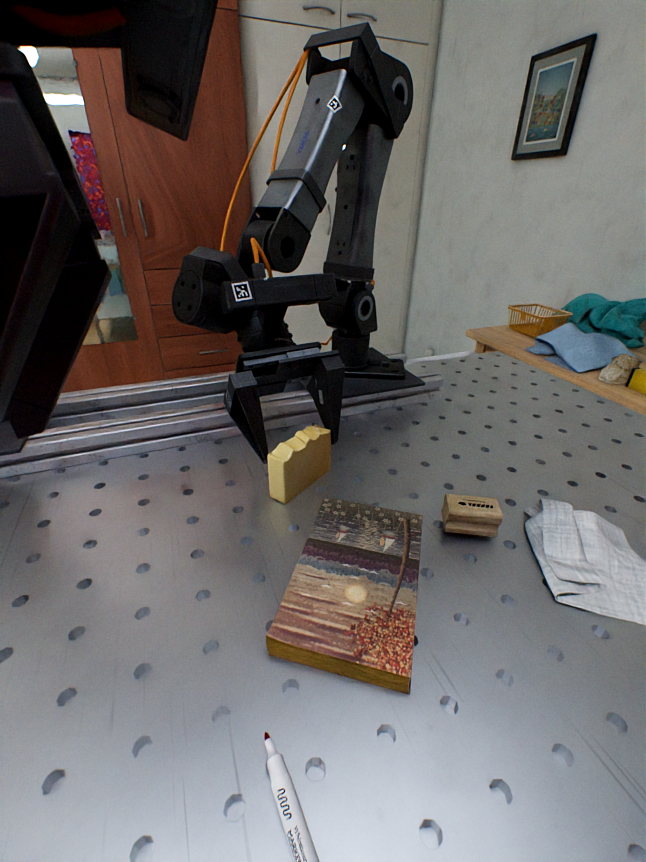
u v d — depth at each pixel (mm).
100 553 390
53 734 258
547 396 714
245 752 251
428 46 2048
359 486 485
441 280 2365
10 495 464
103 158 1770
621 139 1343
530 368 833
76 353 204
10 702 274
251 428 434
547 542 392
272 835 218
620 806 229
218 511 444
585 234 1515
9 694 278
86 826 220
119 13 134
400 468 519
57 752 249
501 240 1896
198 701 276
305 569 348
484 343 1362
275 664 299
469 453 551
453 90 2016
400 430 604
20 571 370
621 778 240
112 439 518
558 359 1155
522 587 360
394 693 282
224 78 1785
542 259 1707
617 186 1380
